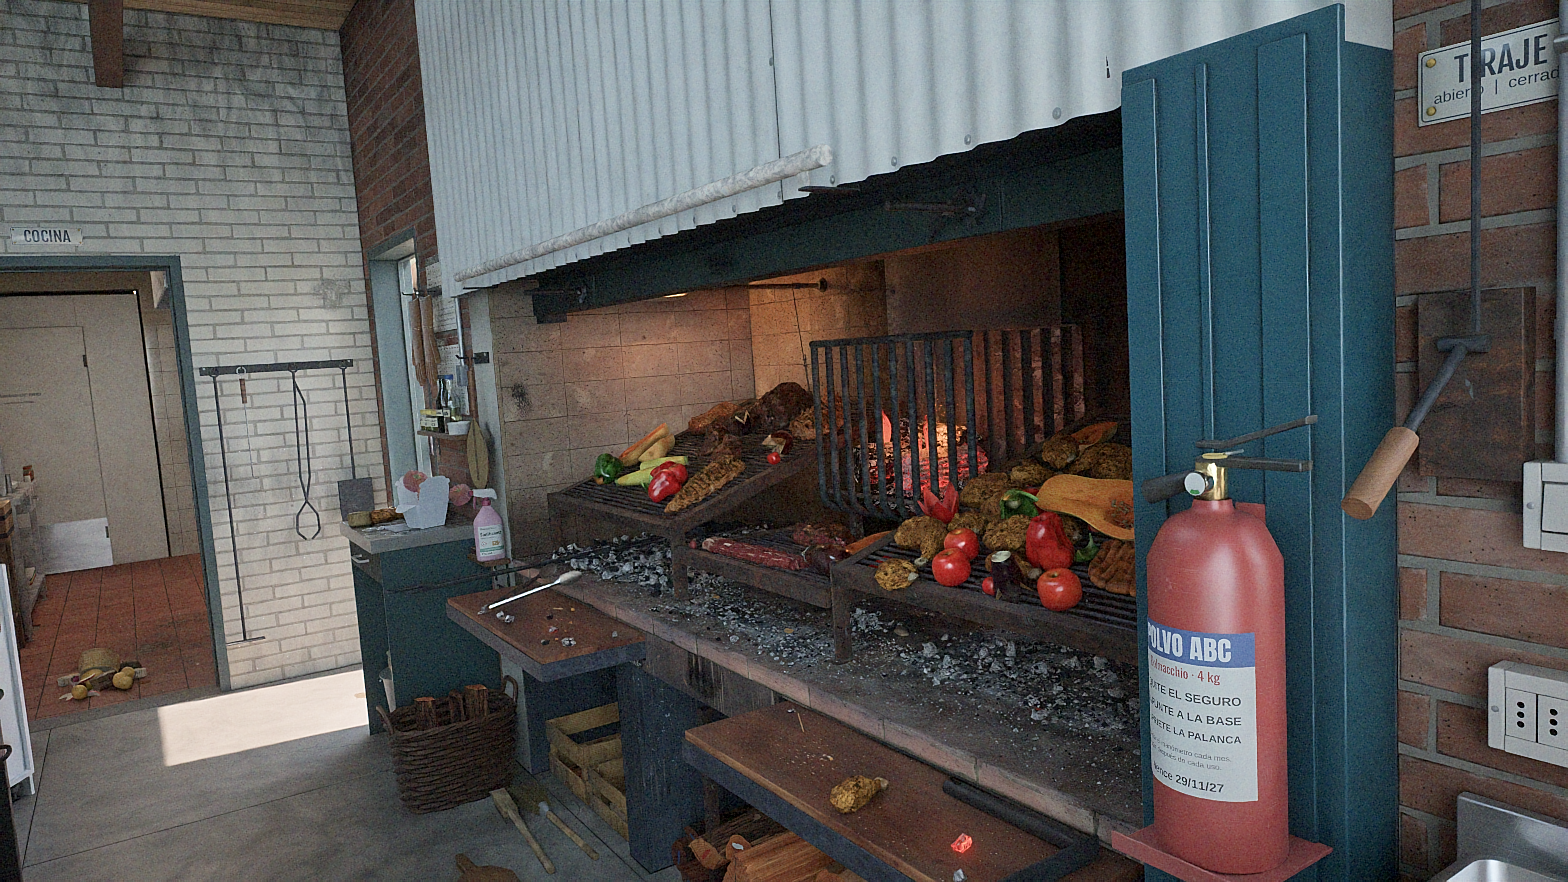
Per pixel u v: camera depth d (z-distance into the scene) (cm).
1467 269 97.9
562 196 263.2
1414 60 99.8
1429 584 104.1
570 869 297.4
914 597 194.5
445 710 367.3
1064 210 157.2
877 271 338.5
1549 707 93.0
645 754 289.6
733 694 232.5
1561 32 88.0
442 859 308.4
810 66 168.3
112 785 382.8
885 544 218.8
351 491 511.7
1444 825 105.4
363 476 519.7
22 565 610.6
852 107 161.7
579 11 244.7
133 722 453.6
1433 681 104.6
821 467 302.1
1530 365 93.2
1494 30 94.0
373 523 398.9
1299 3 101.3
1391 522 105.5
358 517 389.9
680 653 253.6
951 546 195.9
